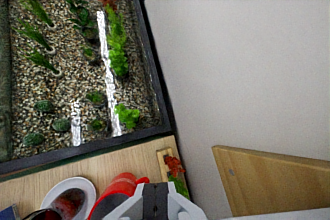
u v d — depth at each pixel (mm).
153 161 294
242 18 103
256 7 91
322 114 69
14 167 161
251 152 109
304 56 71
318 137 72
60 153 179
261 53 94
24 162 165
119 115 247
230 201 146
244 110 118
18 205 211
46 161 172
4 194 210
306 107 75
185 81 237
